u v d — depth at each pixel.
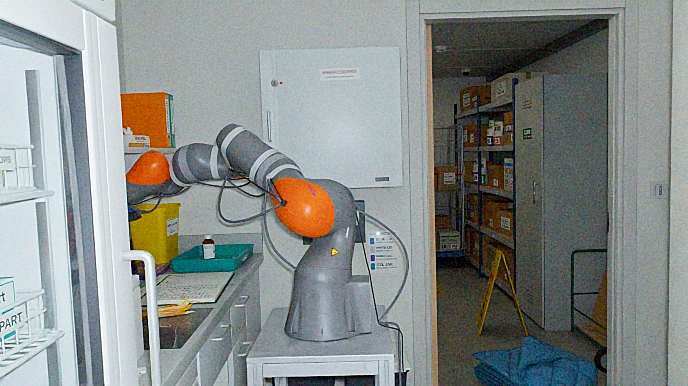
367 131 2.322
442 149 7.020
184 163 1.843
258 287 2.622
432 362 2.732
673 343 1.552
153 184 1.933
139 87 2.582
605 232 4.032
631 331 2.690
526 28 4.221
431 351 2.726
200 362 1.532
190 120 2.597
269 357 1.391
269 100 2.306
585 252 4.042
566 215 4.018
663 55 2.605
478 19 2.616
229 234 2.619
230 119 2.599
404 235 2.654
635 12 2.572
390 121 2.320
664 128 2.632
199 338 1.437
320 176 2.334
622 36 2.593
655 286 2.691
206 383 1.590
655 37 2.598
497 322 4.337
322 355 1.392
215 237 2.619
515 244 4.674
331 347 1.448
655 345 2.714
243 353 2.178
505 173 5.072
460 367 3.464
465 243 6.791
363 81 2.306
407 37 2.566
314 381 2.290
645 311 2.700
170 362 1.257
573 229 4.027
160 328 1.508
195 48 2.571
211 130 2.602
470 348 3.789
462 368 3.447
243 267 2.307
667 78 2.613
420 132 2.601
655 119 2.628
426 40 2.689
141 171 1.911
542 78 3.942
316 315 1.509
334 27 2.573
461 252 6.256
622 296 2.686
